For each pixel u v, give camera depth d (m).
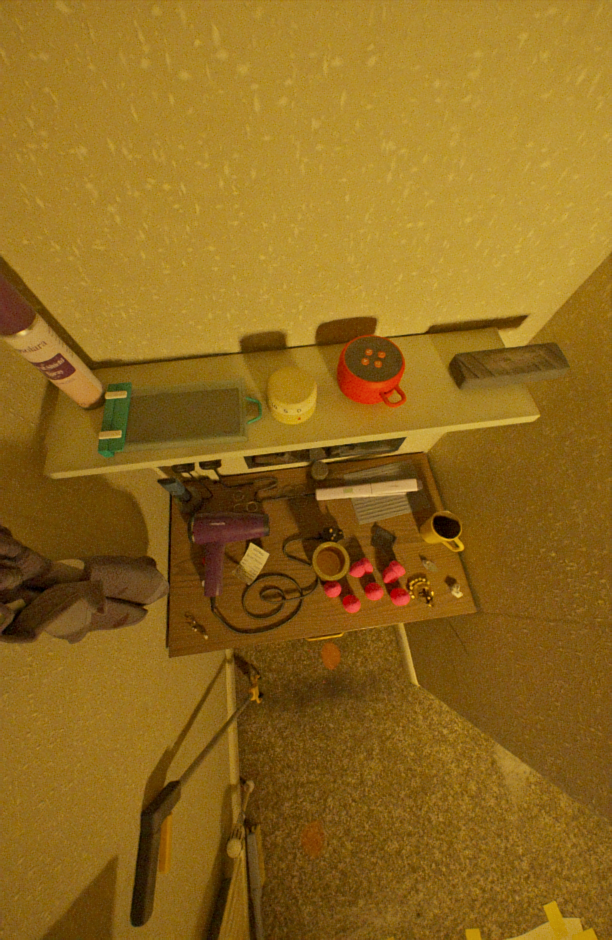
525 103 0.245
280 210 0.291
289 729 1.245
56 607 0.280
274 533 0.806
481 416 0.404
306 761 1.207
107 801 0.460
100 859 0.432
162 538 0.777
